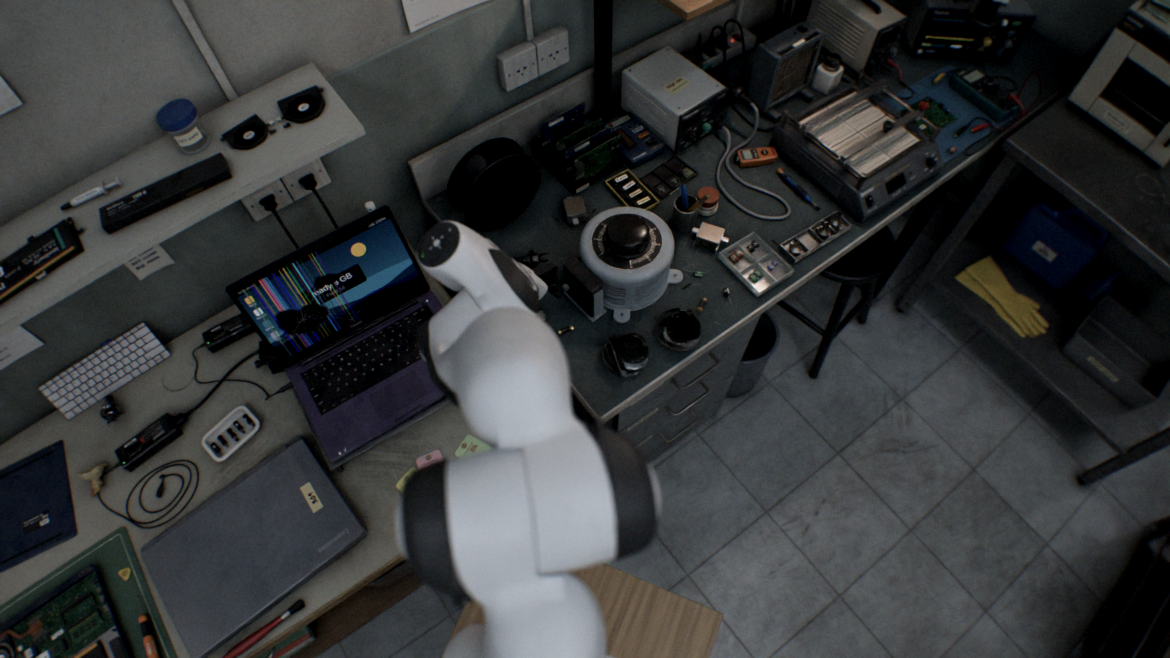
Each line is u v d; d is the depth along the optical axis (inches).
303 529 44.77
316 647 60.12
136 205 37.02
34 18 31.70
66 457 49.09
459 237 33.16
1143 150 56.58
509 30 52.98
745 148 61.26
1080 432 76.57
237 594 42.62
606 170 60.28
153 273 48.88
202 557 43.94
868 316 86.34
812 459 76.94
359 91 48.71
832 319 73.96
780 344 84.83
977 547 70.61
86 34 34.13
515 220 58.07
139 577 44.14
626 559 72.19
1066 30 67.33
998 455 75.84
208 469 48.28
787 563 71.13
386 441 48.90
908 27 66.92
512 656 19.41
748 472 76.53
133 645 41.75
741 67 67.08
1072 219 71.33
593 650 20.00
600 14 53.72
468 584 19.71
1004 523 71.73
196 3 36.89
